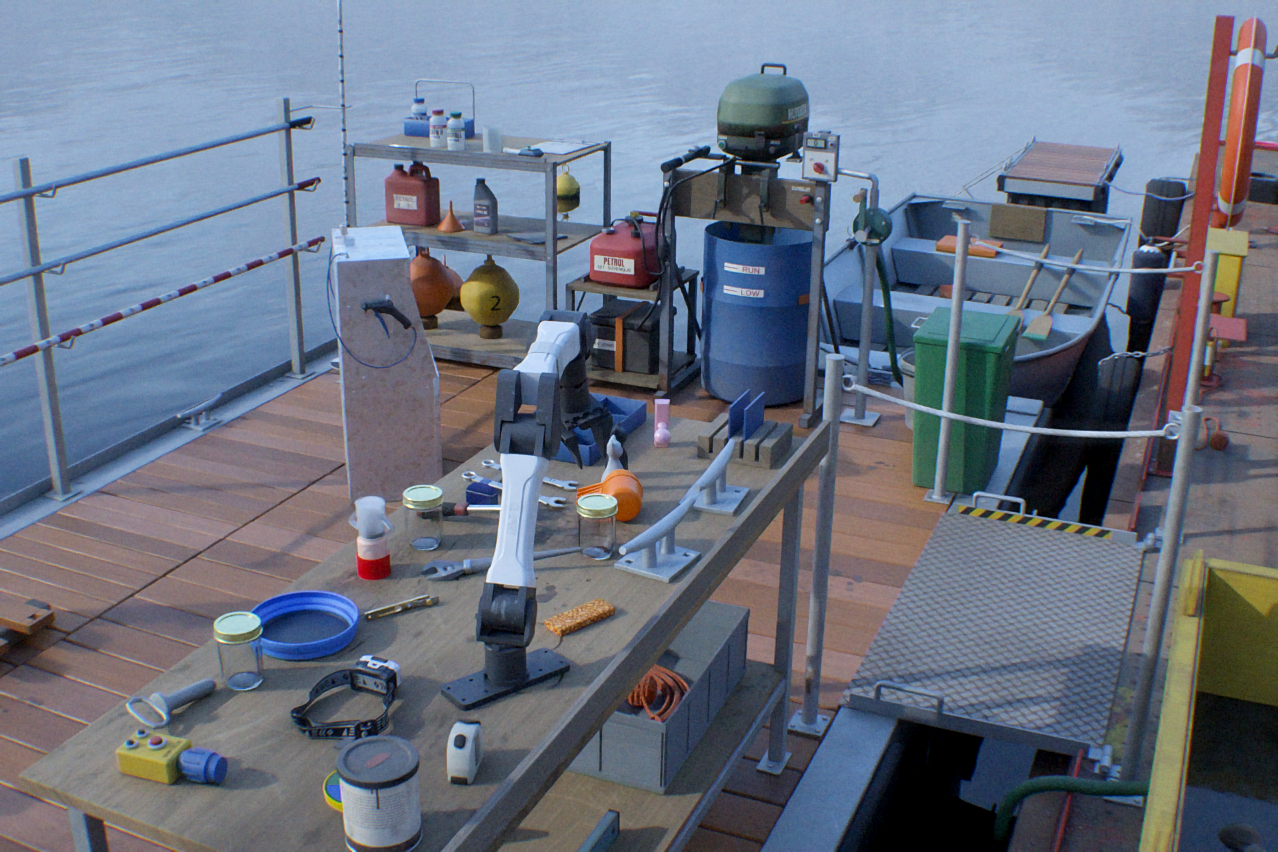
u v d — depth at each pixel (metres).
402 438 4.643
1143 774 3.246
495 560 2.097
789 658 3.210
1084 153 11.935
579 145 5.938
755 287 5.398
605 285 5.646
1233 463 5.086
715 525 2.665
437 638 2.250
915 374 4.737
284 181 5.606
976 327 4.751
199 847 1.740
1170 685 2.306
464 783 1.874
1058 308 8.834
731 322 5.483
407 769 1.700
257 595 4.065
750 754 3.346
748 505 2.752
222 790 1.846
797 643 3.849
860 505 4.722
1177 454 2.871
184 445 5.162
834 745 3.379
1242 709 2.700
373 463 4.650
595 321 5.751
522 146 5.935
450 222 6.017
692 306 5.923
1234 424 5.473
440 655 2.199
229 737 1.967
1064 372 6.990
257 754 1.929
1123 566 4.276
